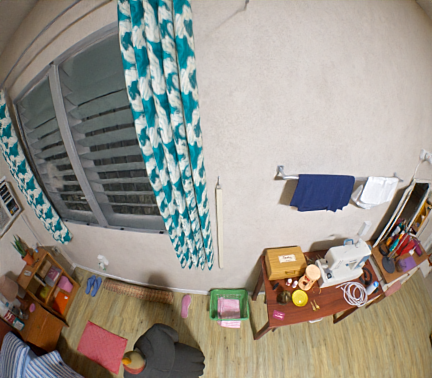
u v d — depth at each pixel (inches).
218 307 55.96
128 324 49.22
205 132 27.12
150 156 23.09
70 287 53.51
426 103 13.67
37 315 26.17
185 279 56.02
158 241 44.22
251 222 37.72
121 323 48.99
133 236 44.25
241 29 17.57
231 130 26.64
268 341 44.01
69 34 15.18
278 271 35.21
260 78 21.60
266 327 33.08
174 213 29.49
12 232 31.11
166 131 20.30
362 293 27.84
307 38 16.73
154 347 16.69
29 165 32.69
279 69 20.42
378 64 15.13
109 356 36.02
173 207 28.85
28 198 31.92
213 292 56.66
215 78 22.17
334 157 27.24
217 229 39.63
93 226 44.31
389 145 23.26
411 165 24.13
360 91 19.31
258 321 51.11
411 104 16.18
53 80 20.08
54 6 9.48
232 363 38.86
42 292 37.86
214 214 37.00
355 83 18.81
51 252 52.70
